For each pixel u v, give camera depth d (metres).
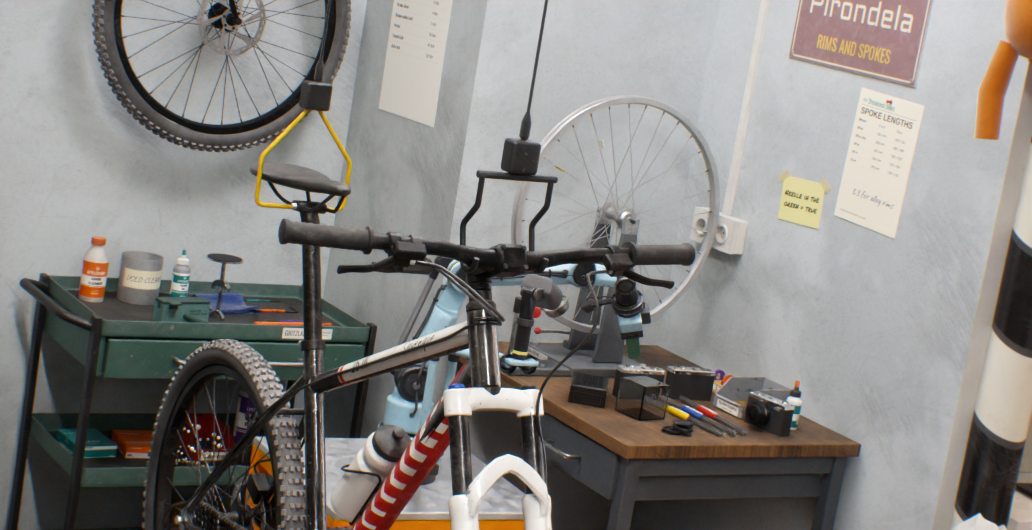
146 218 4.935
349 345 4.768
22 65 4.691
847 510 4.410
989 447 4.123
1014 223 4.087
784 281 4.635
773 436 4.297
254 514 3.701
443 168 4.714
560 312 4.475
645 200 4.623
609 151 4.843
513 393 2.867
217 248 5.050
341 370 3.243
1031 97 4.039
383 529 3.119
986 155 4.100
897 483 4.278
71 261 4.864
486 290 2.893
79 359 4.574
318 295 3.376
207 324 4.575
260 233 5.101
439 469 4.314
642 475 4.095
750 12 4.796
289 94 5.052
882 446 4.323
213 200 5.014
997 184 4.069
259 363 3.550
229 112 4.981
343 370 3.229
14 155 4.732
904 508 4.256
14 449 4.903
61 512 5.004
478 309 2.881
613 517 4.098
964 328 4.129
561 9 4.681
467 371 2.885
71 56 4.745
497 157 4.686
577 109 4.768
